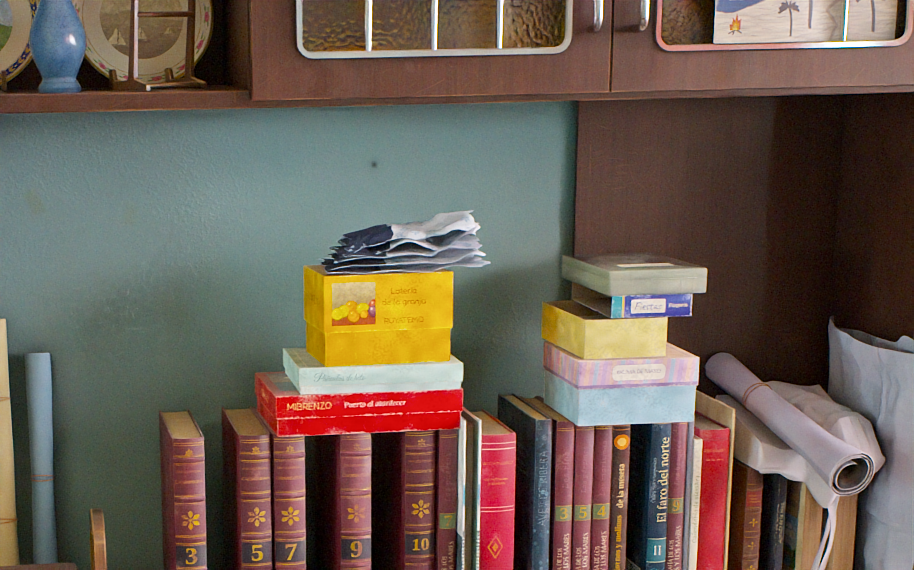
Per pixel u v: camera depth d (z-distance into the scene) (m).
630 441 2.616
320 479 2.633
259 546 2.488
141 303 2.648
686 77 2.365
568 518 2.538
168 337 2.665
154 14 2.338
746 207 2.705
